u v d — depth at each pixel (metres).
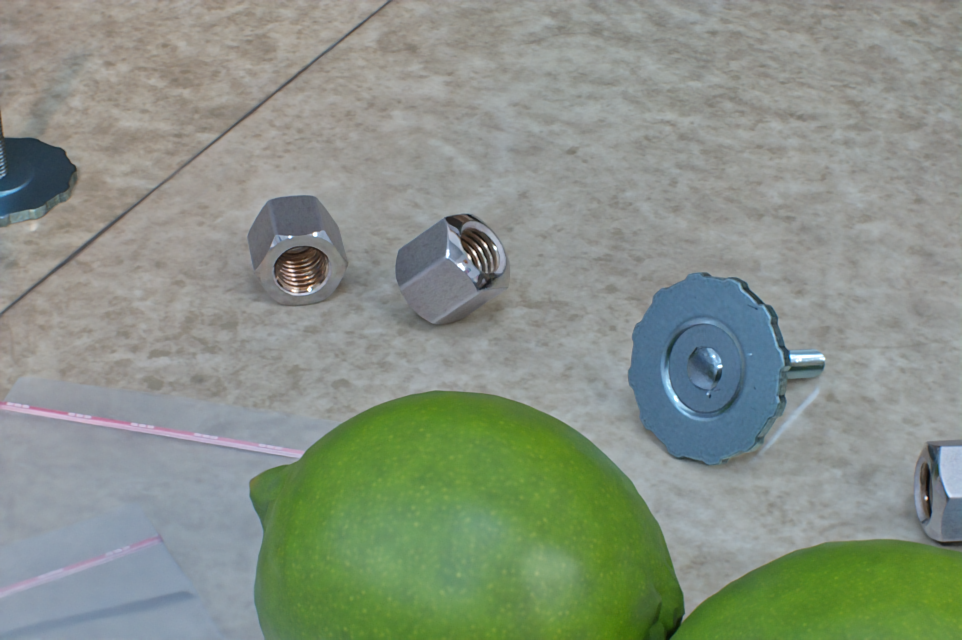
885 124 0.542
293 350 0.458
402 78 0.557
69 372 0.450
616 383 0.450
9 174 0.509
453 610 0.321
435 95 0.550
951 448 0.400
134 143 0.528
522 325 0.467
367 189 0.512
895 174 0.521
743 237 0.497
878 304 0.475
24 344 0.458
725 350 0.420
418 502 0.326
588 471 0.335
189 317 0.467
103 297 0.473
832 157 0.528
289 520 0.336
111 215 0.501
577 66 0.564
